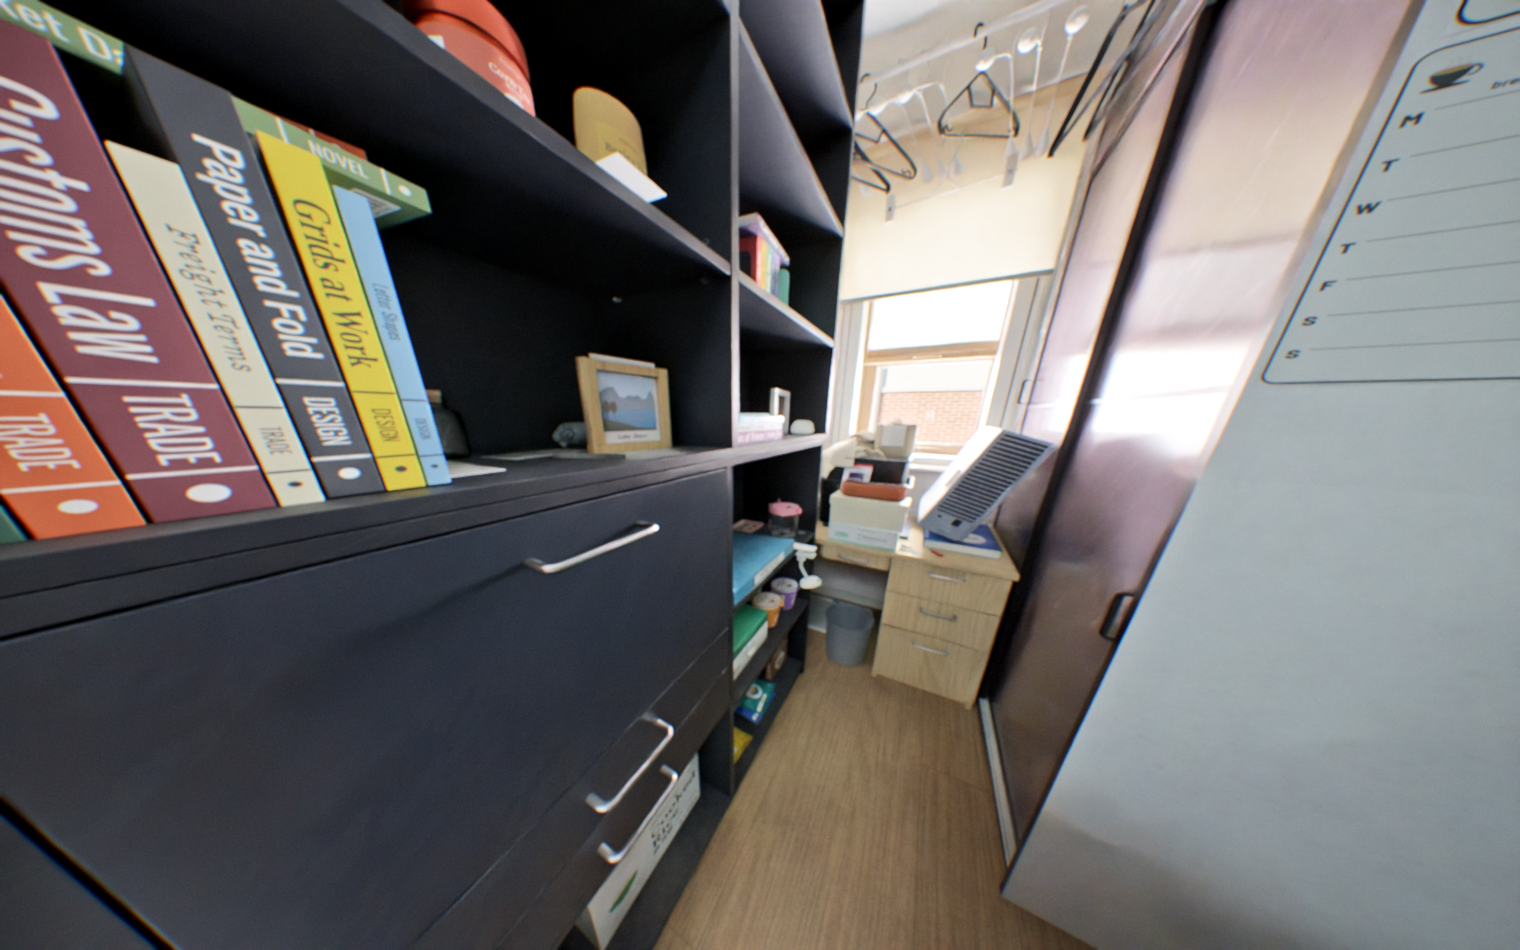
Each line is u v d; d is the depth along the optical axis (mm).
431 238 372
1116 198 770
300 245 176
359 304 197
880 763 946
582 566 325
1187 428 457
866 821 810
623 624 388
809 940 625
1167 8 690
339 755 198
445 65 191
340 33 171
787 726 1056
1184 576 420
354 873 214
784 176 630
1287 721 414
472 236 367
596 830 406
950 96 974
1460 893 387
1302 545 368
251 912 179
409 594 214
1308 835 435
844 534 1116
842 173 806
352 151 214
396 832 229
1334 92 345
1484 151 267
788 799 855
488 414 463
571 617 324
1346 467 340
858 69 740
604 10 374
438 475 242
